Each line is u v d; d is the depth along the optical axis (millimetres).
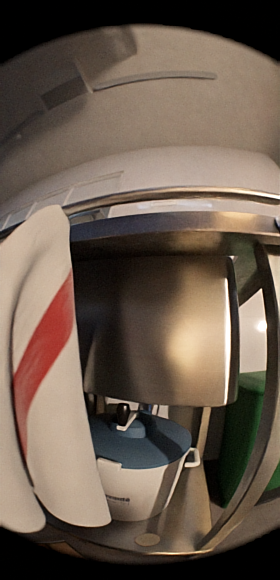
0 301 88
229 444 421
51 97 717
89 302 301
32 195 1852
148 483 207
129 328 269
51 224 154
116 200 169
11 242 111
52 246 153
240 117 893
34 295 134
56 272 154
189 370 227
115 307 286
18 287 107
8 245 108
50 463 73
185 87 707
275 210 944
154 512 173
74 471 77
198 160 1315
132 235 210
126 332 267
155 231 201
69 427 99
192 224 194
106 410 720
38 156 1559
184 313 257
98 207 179
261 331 734
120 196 166
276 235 164
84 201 176
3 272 95
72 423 104
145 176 1346
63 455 82
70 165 1826
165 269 289
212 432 615
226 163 1234
